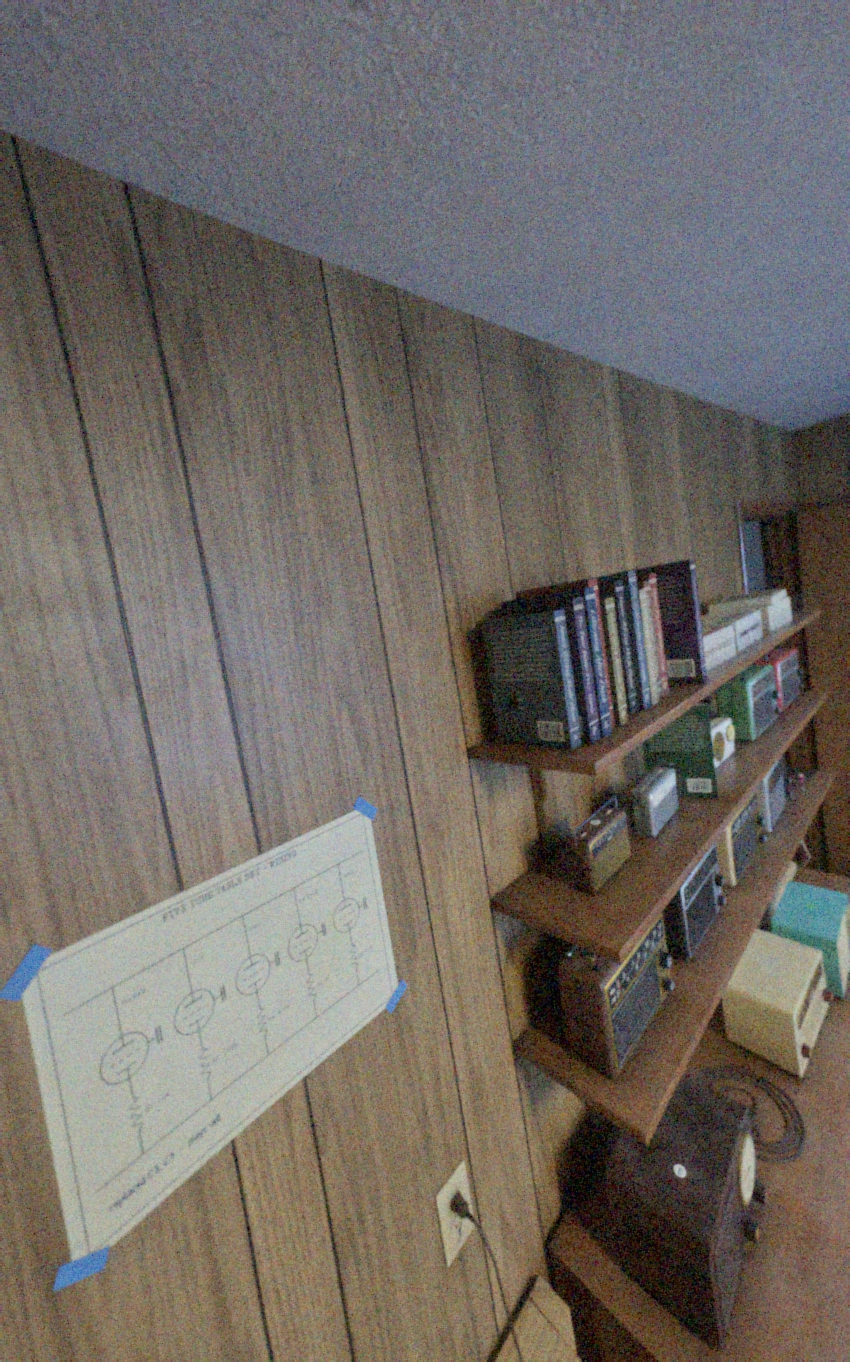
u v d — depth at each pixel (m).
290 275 0.719
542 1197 1.014
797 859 2.970
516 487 1.051
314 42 0.484
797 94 0.646
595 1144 1.149
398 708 0.819
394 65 0.515
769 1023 1.228
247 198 0.631
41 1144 0.502
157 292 0.600
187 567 0.610
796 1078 1.209
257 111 0.533
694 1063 1.279
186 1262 0.584
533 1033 0.983
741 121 0.666
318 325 0.746
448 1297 0.840
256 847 0.653
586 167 0.683
